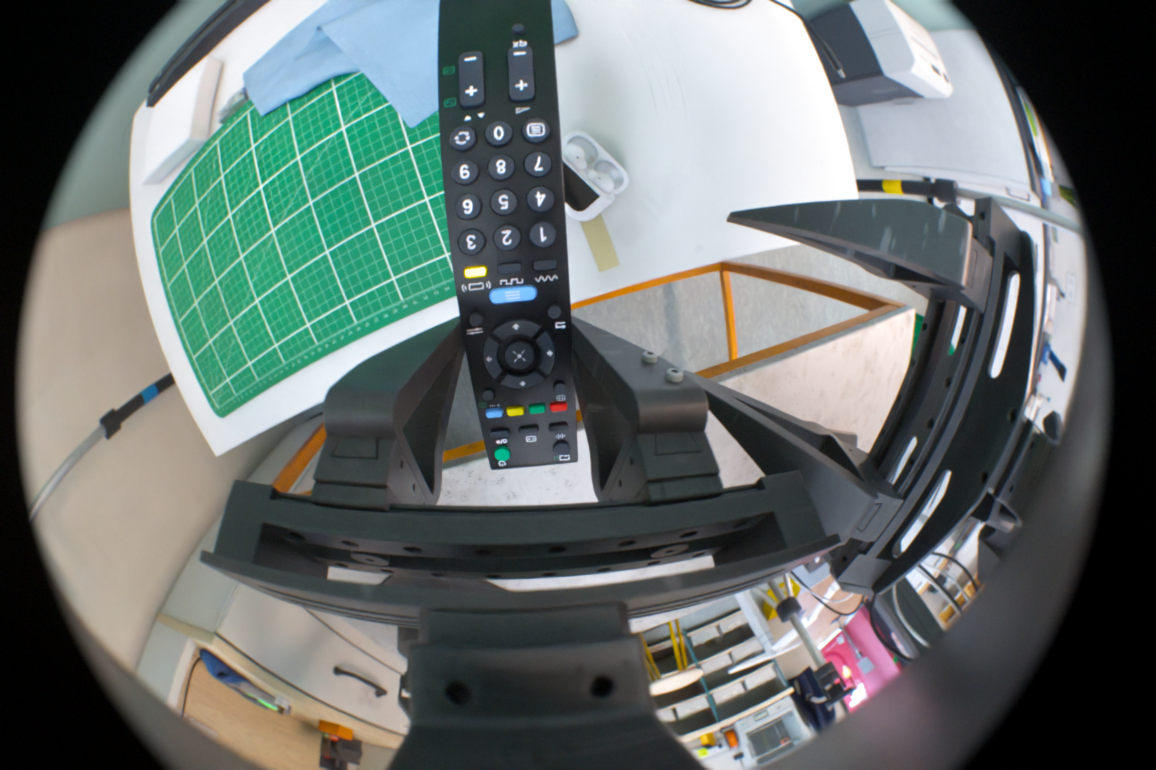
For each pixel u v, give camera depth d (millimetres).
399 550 61
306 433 841
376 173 207
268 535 53
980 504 55
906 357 335
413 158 208
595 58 188
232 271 209
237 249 202
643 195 248
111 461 219
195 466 499
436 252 245
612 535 63
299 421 1000
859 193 914
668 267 277
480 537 60
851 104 655
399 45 146
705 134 226
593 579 406
